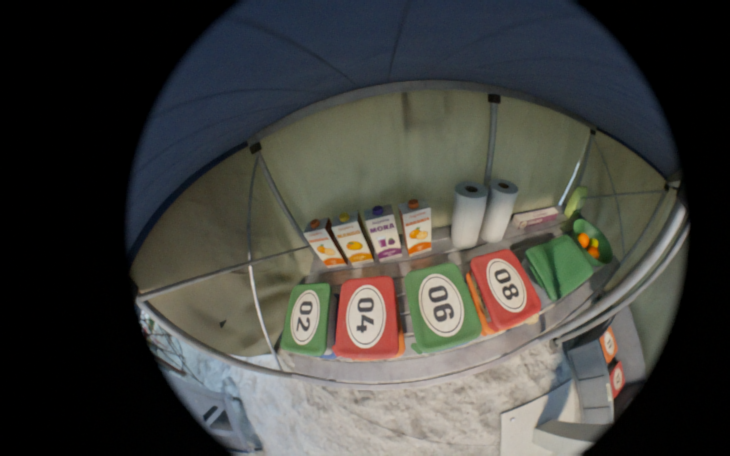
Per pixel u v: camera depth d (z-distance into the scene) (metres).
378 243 0.534
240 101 0.070
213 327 0.152
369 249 0.563
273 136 0.377
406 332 0.403
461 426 0.287
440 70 0.209
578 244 0.423
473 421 0.294
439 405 0.383
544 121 0.437
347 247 0.530
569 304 0.333
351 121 0.421
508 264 0.365
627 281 0.073
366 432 0.289
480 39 0.066
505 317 0.272
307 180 0.521
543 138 0.497
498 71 0.162
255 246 0.414
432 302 0.329
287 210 0.528
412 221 0.491
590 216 0.610
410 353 0.356
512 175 0.650
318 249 0.520
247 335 0.291
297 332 0.285
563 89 0.121
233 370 0.339
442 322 0.293
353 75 0.177
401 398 0.424
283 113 0.262
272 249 0.534
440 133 0.491
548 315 0.340
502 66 0.130
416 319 0.304
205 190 0.185
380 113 0.418
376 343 0.274
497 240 0.583
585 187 0.500
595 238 0.439
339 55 0.088
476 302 0.375
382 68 0.171
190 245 0.135
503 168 0.619
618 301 0.313
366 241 0.540
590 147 0.434
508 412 0.272
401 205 0.498
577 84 0.069
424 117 0.446
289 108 0.242
